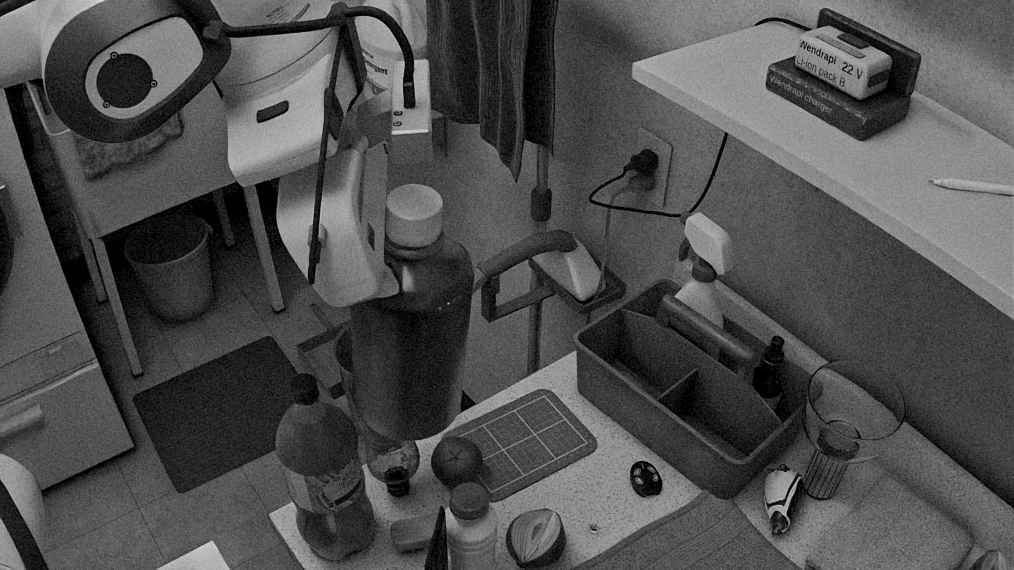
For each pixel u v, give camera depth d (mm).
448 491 1066
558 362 1244
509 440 1128
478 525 871
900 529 976
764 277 1204
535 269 1459
